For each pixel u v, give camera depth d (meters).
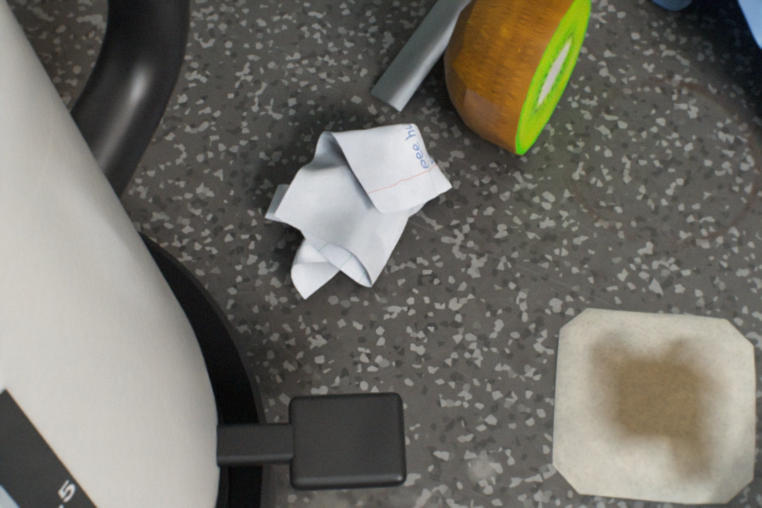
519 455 0.388
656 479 0.381
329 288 0.412
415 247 0.419
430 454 0.387
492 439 0.390
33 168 0.220
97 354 0.254
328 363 0.401
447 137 0.439
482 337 0.405
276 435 0.347
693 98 0.448
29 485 0.242
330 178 0.411
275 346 0.403
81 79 0.449
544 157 0.436
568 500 0.381
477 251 0.419
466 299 0.411
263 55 0.454
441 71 0.451
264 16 0.462
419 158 0.413
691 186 0.431
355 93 0.447
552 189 0.430
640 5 0.466
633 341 0.401
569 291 0.413
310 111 0.443
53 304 0.232
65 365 0.241
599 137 0.440
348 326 0.406
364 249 0.404
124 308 0.268
